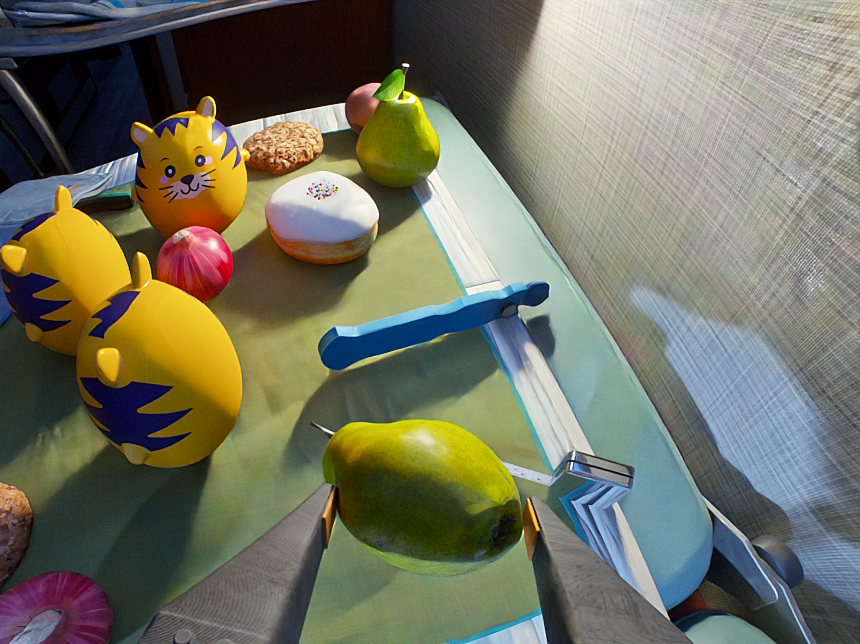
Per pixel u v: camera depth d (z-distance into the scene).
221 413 0.223
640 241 0.372
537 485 0.260
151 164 0.293
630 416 0.293
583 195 0.437
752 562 0.229
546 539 0.140
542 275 0.369
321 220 0.332
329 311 0.335
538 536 0.146
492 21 0.496
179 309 0.206
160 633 0.085
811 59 0.185
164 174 0.295
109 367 0.171
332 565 0.229
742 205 0.254
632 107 0.330
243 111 0.921
